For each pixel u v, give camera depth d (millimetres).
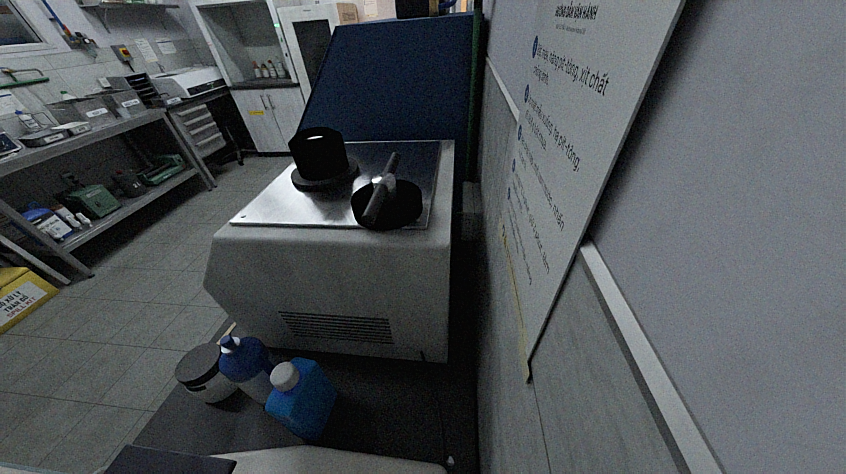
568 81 121
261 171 3426
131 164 2865
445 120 642
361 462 382
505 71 317
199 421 494
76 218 2231
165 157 2749
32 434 1289
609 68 88
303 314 469
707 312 57
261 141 3589
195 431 482
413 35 543
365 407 493
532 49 183
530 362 173
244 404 511
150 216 2755
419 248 335
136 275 2091
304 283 411
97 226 2129
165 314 1783
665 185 70
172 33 3239
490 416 334
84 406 1371
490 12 499
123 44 2722
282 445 457
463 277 715
